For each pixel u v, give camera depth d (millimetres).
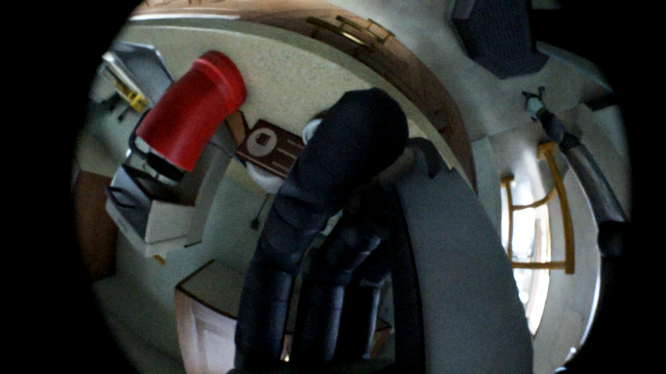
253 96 125
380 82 102
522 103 260
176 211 105
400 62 261
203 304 128
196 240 183
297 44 65
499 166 841
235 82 86
